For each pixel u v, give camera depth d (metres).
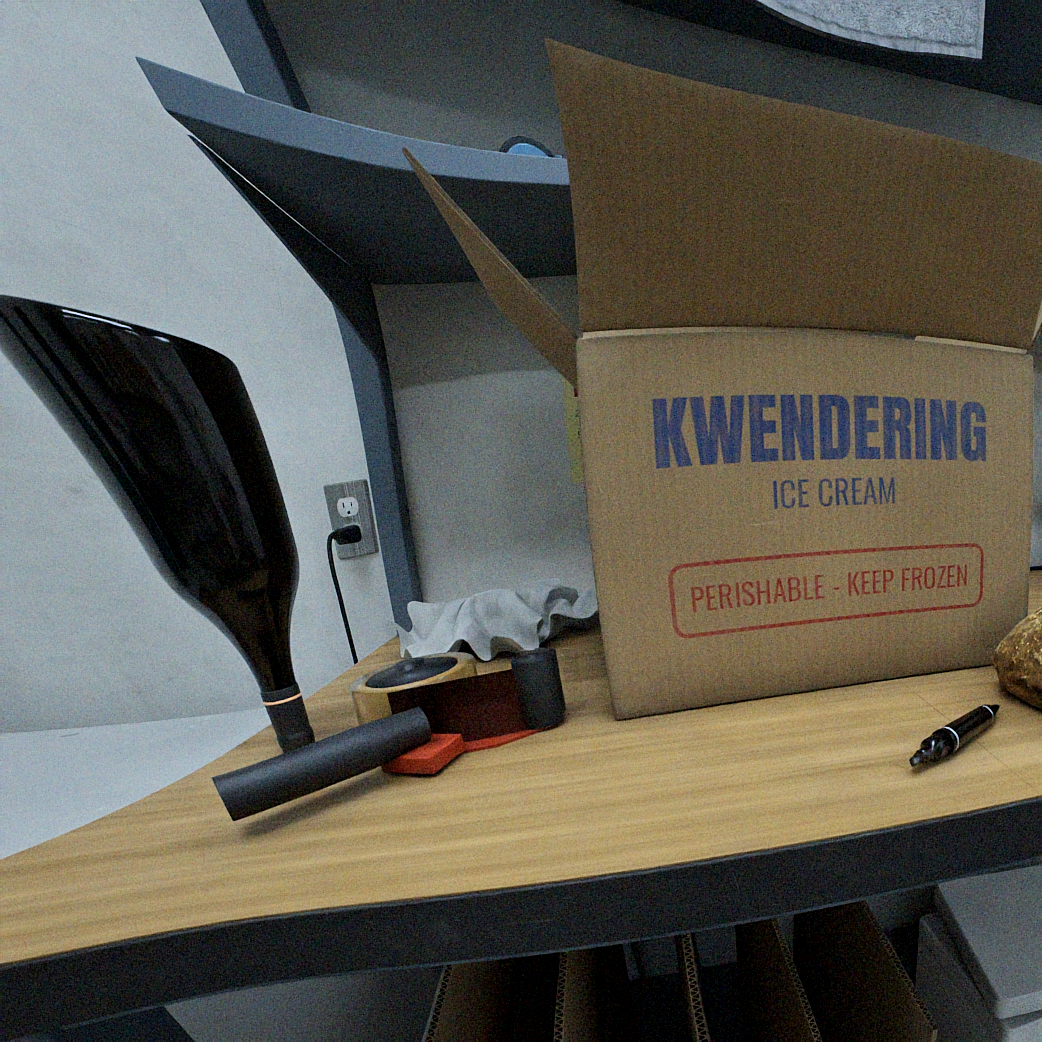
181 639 0.755
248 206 0.623
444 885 0.271
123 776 0.536
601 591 0.426
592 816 0.335
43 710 0.744
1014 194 0.369
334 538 0.727
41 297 0.614
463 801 0.350
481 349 0.749
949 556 0.511
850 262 0.377
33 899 0.255
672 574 0.440
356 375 0.666
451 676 0.423
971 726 0.405
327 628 0.820
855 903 0.741
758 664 0.487
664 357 0.380
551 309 0.348
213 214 0.619
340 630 0.828
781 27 0.662
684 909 0.302
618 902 0.290
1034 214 0.383
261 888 0.259
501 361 0.764
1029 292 0.428
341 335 0.646
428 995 0.920
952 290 0.412
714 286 0.363
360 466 0.754
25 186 0.590
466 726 0.425
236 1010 0.495
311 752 0.324
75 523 0.682
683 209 0.322
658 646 0.455
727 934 1.248
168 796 0.355
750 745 0.418
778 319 0.394
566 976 0.463
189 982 0.239
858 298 0.399
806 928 1.007
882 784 0.363
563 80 0.264
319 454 0.730
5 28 0.561
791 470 0.442
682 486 0.419
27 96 0.574
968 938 0.859
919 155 0.336
